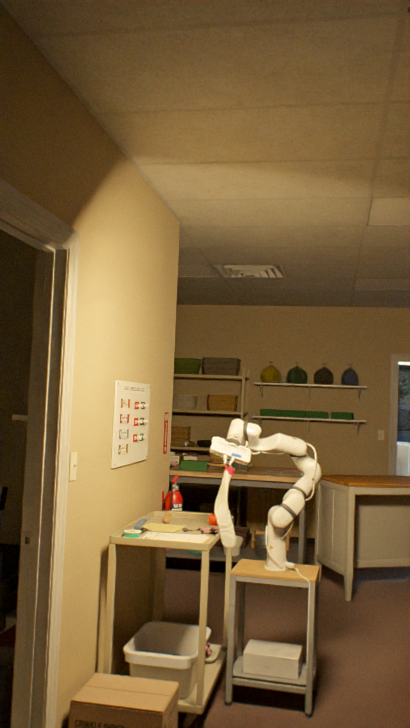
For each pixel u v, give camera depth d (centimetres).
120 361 336.9
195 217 442.5
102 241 305.8
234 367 782.5
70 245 266.1
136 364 364.5
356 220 434.3
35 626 258.6
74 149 270.3
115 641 342.4
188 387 828.4
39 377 264.8
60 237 256.1
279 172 351.0
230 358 781.7
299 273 613.5
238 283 676.3
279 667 338.5
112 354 324.4
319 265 575.7
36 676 257.7
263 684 335.1
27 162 229.8
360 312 797.7
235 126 295.3
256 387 813.8
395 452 780.1
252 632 449.7
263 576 338.2
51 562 259.6
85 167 282.6
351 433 791.0
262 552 577.6
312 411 774.4
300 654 347.2
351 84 252.9
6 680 268.5
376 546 571.1
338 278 628.7
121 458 339.2
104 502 319.2
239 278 649.4
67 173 264.0
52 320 265.3
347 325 799.4
